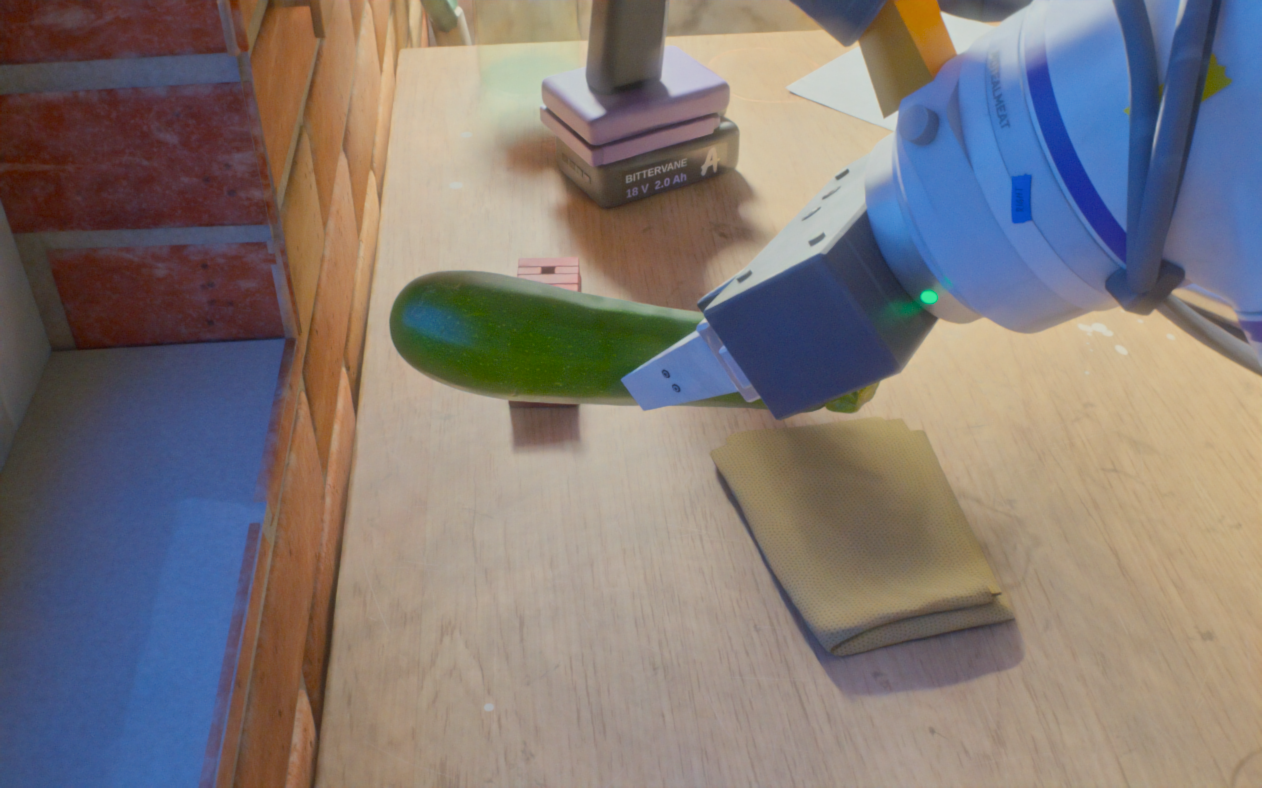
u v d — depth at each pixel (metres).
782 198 0.927
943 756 0.566
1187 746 0.568
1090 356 0.781
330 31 0.755
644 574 0.651
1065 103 0.371
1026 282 0.405
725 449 0.707
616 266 0.864
